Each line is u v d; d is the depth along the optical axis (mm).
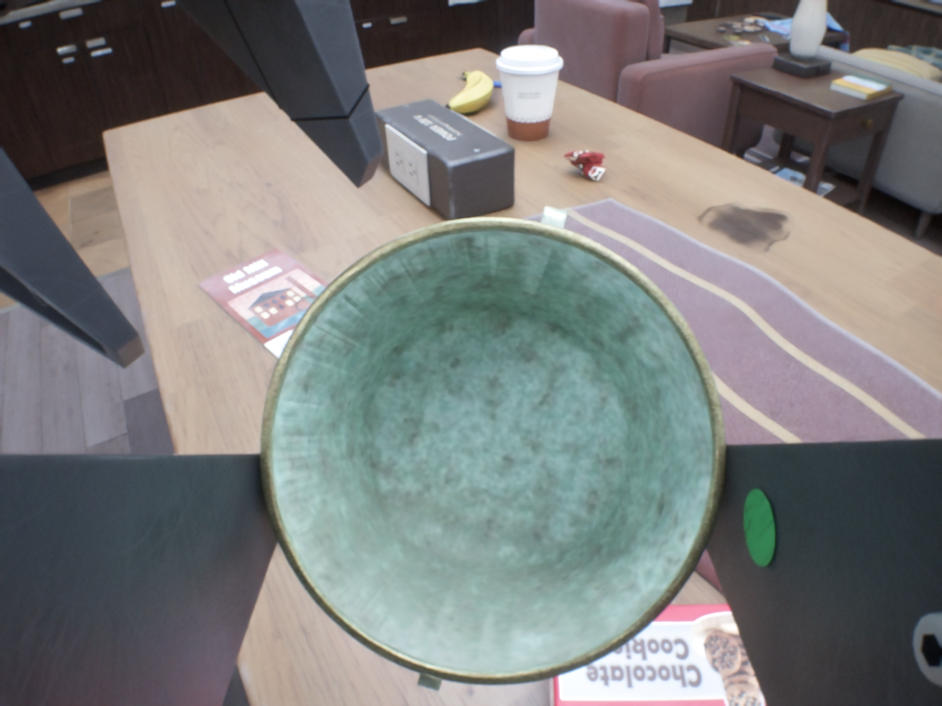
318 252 714
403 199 806
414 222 757
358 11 3457
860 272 641
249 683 350
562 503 152
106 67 2990
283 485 113
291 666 357
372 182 850
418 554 144
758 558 90
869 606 62
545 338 156
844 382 512
